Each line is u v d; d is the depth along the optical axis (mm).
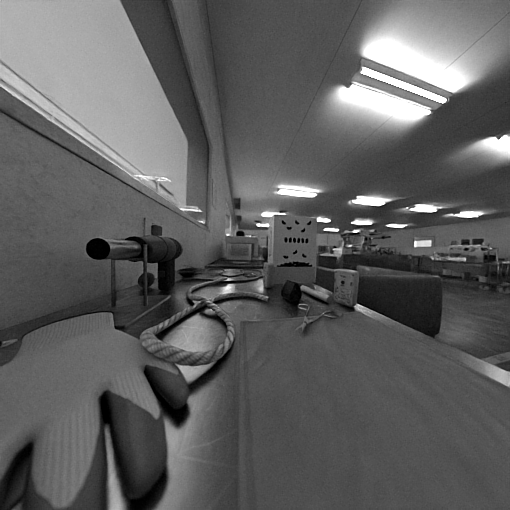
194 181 1411
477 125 1583
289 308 266
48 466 54
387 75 1157
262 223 8177
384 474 63
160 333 174
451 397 99
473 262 3030
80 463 55
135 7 589
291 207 5033
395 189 3318
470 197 3581
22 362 92
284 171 2748
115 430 69
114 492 57
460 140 1809
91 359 100
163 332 176
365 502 56
